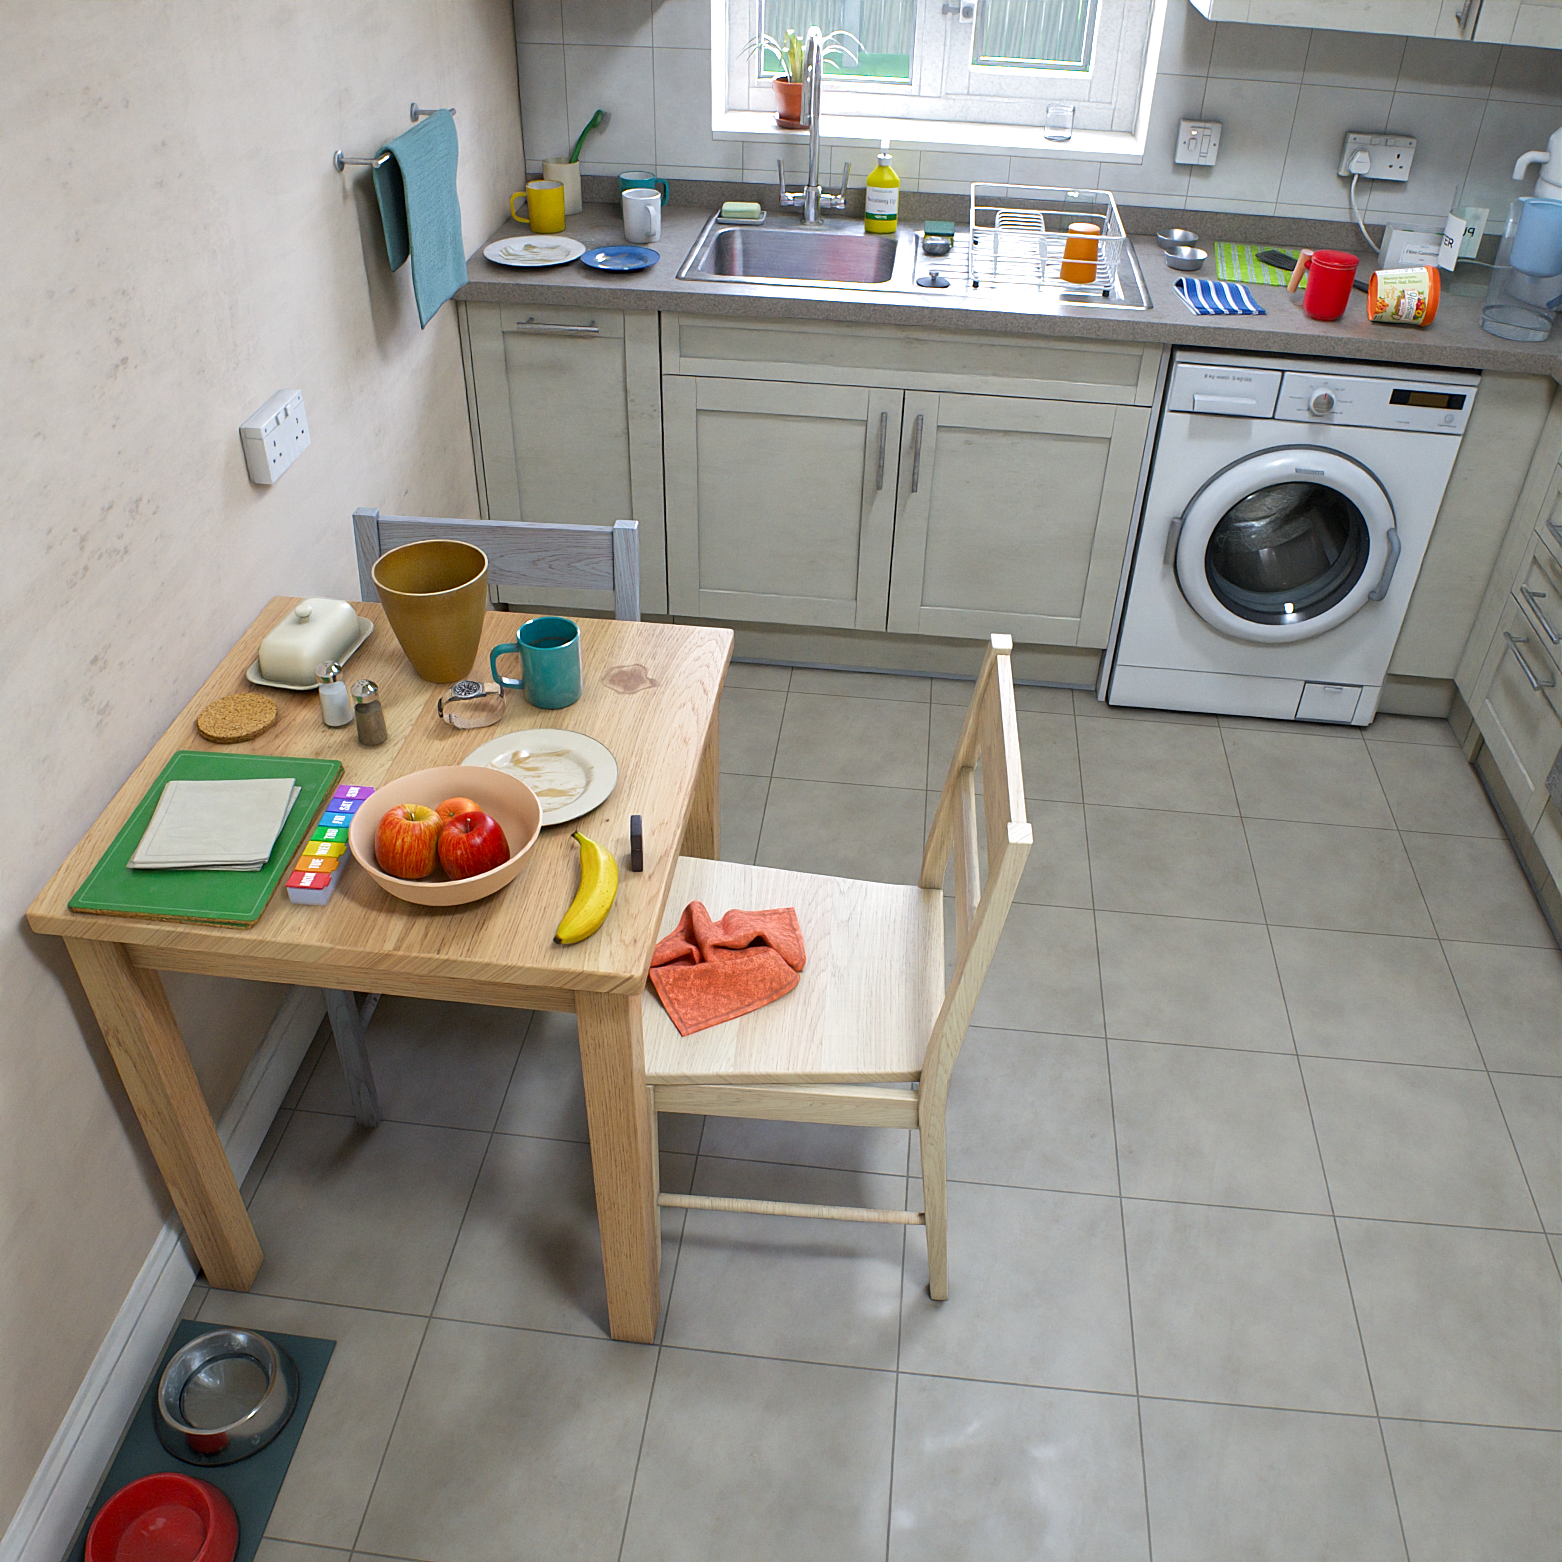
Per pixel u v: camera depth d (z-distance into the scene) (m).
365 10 2.190
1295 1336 1.928
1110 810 2.879
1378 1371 1.885
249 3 1.816
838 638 3.232
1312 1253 2.037
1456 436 2.691
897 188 2.958
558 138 3.095
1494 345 2.579
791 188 3.105
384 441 2.465
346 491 2.318
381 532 2.015
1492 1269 2.017
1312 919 2.626
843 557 3.038
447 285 2.447
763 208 3.139
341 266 2.207
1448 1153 2.188
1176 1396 1.854
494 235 2.950
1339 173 2.937
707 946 1.798
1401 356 2.589
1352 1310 1.961
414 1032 2.346
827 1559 1.674
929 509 2.946
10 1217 1.528
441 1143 2.163
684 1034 1.758
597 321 2.764
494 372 2.853
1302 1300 1.974
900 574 3.040
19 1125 1.536
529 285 2.692
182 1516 1.675
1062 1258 2.025
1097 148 3.023
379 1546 1.668
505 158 2.997
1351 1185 2.137
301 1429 1.781
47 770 1.541
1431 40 2.777
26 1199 1.558
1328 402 2.656
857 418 2.831
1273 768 3.011
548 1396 1.835
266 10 1.865
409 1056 2.303
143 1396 1.810
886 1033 1.773
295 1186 2.089
